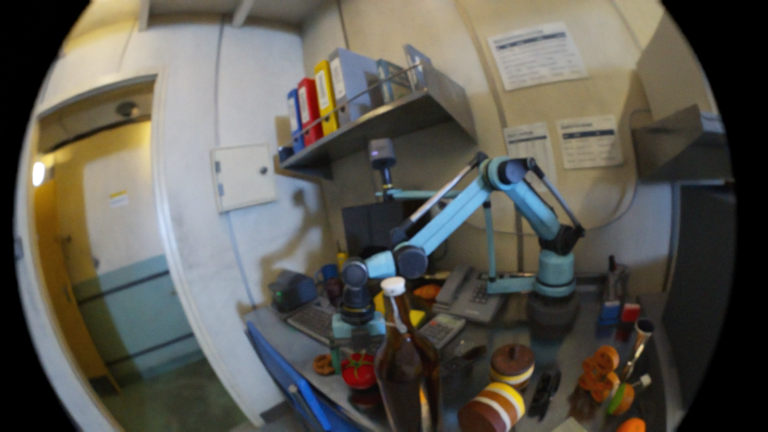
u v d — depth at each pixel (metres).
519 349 0.325
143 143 1.202
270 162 1.008
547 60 0.430
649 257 0.329
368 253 0.935
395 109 0.537
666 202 0.261
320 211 1.301
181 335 1.419
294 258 1.170
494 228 0.717
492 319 0.551
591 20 0.250
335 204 1.265
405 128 0.751
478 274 0.709
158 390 0.927
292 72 1.139
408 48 0.546
